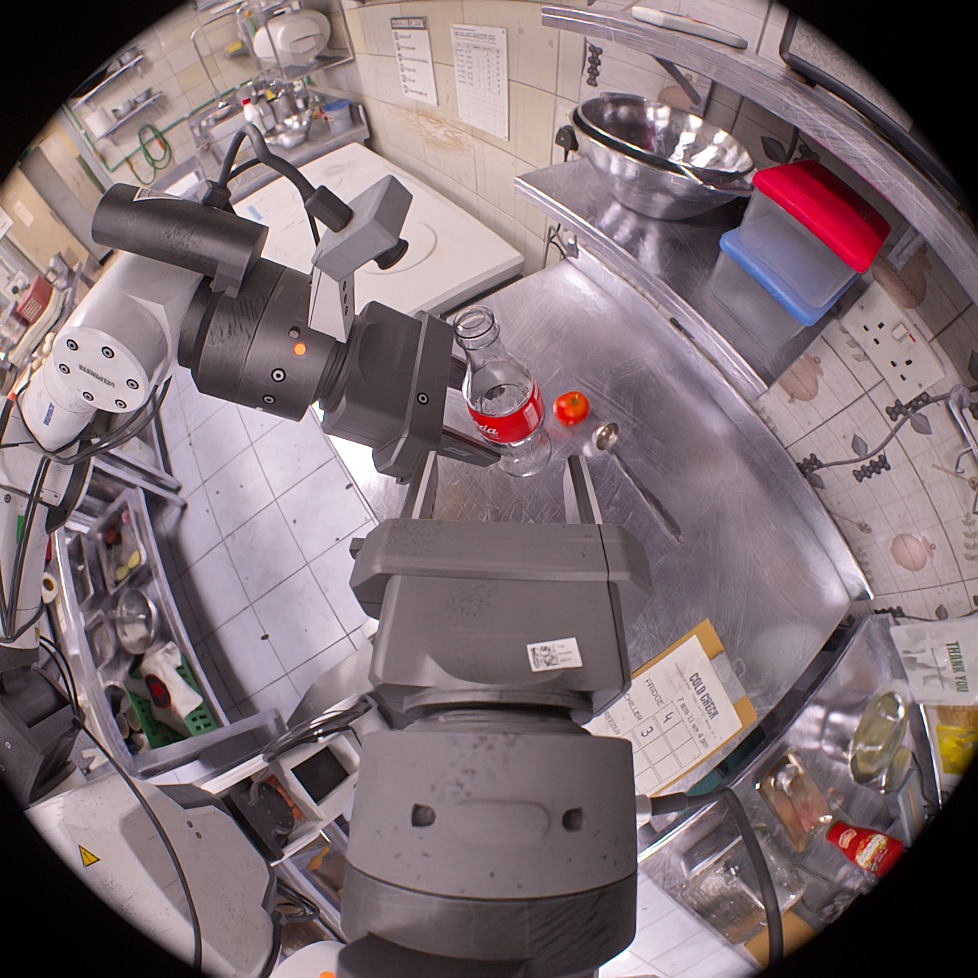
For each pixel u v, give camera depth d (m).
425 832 0.064
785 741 0.463
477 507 0.645
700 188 0.288
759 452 0.642
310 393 0.195
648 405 0.687
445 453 0.275
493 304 0.773
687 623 0.568
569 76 0.436
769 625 0.552
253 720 1.109
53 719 0.172
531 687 0.099
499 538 0.141
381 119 1.025
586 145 0.320
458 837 0.062
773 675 0.523
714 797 0.095
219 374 0.170
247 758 0.938
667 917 0.880
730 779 0.472
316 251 0.130
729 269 0.366
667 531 0.616
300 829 0.467
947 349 0.223
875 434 0.401
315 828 0.448
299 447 1.639
